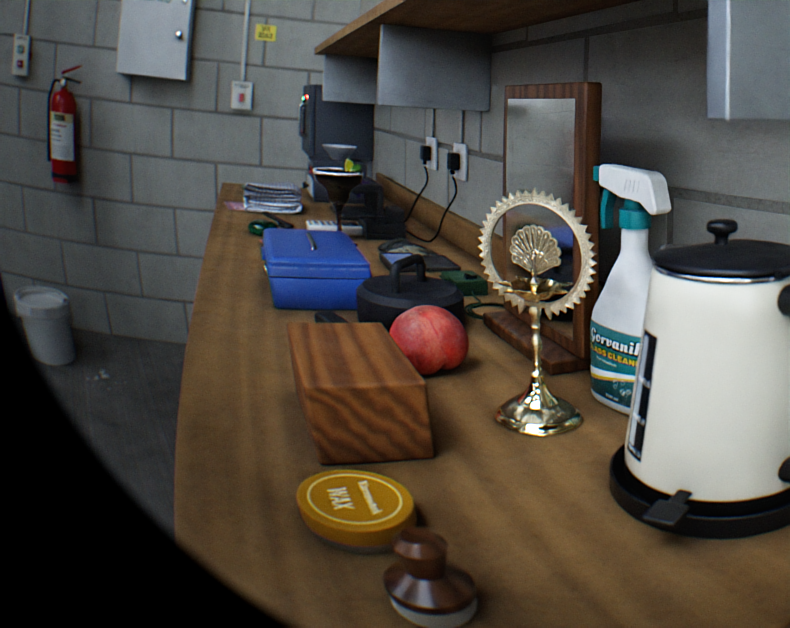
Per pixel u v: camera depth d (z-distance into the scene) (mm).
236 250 1032
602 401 611
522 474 444
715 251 454
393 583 230
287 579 220
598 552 334
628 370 591
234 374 512
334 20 2730
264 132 2478
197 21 2329
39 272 1619
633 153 894
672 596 281
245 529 257
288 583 217
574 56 1056
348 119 2259
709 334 405
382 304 749
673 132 827
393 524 301
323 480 333
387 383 441
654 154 855
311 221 1350
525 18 1101
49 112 1737
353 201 1841
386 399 436
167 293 2057
